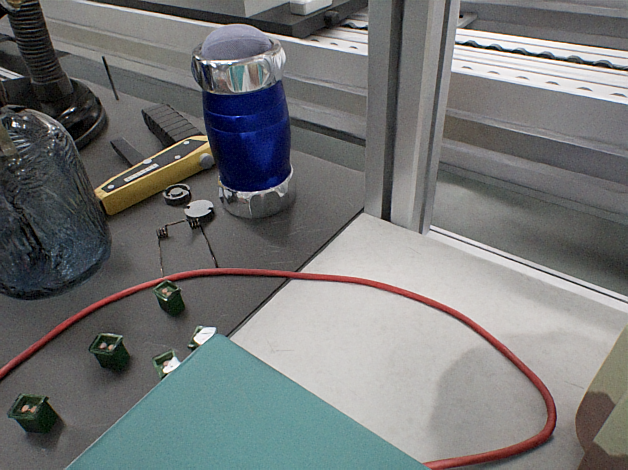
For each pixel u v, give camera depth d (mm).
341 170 403
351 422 146
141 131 484
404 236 331
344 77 719
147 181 380
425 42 255
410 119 288
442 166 1435
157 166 388
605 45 1015
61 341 274
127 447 144
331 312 280
